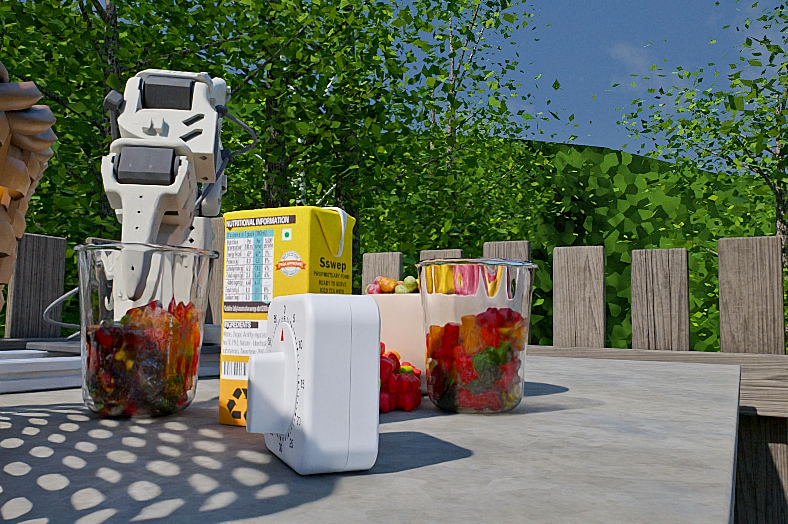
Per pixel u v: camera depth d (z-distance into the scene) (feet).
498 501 0.616
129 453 0.795
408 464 0.766
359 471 0.726
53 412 1.109
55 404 1.205
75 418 1.050
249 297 1.014
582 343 3.469
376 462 0.774
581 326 3.480
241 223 1.033
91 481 0.659
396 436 0.948
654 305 3.316
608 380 1.953
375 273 4.115
